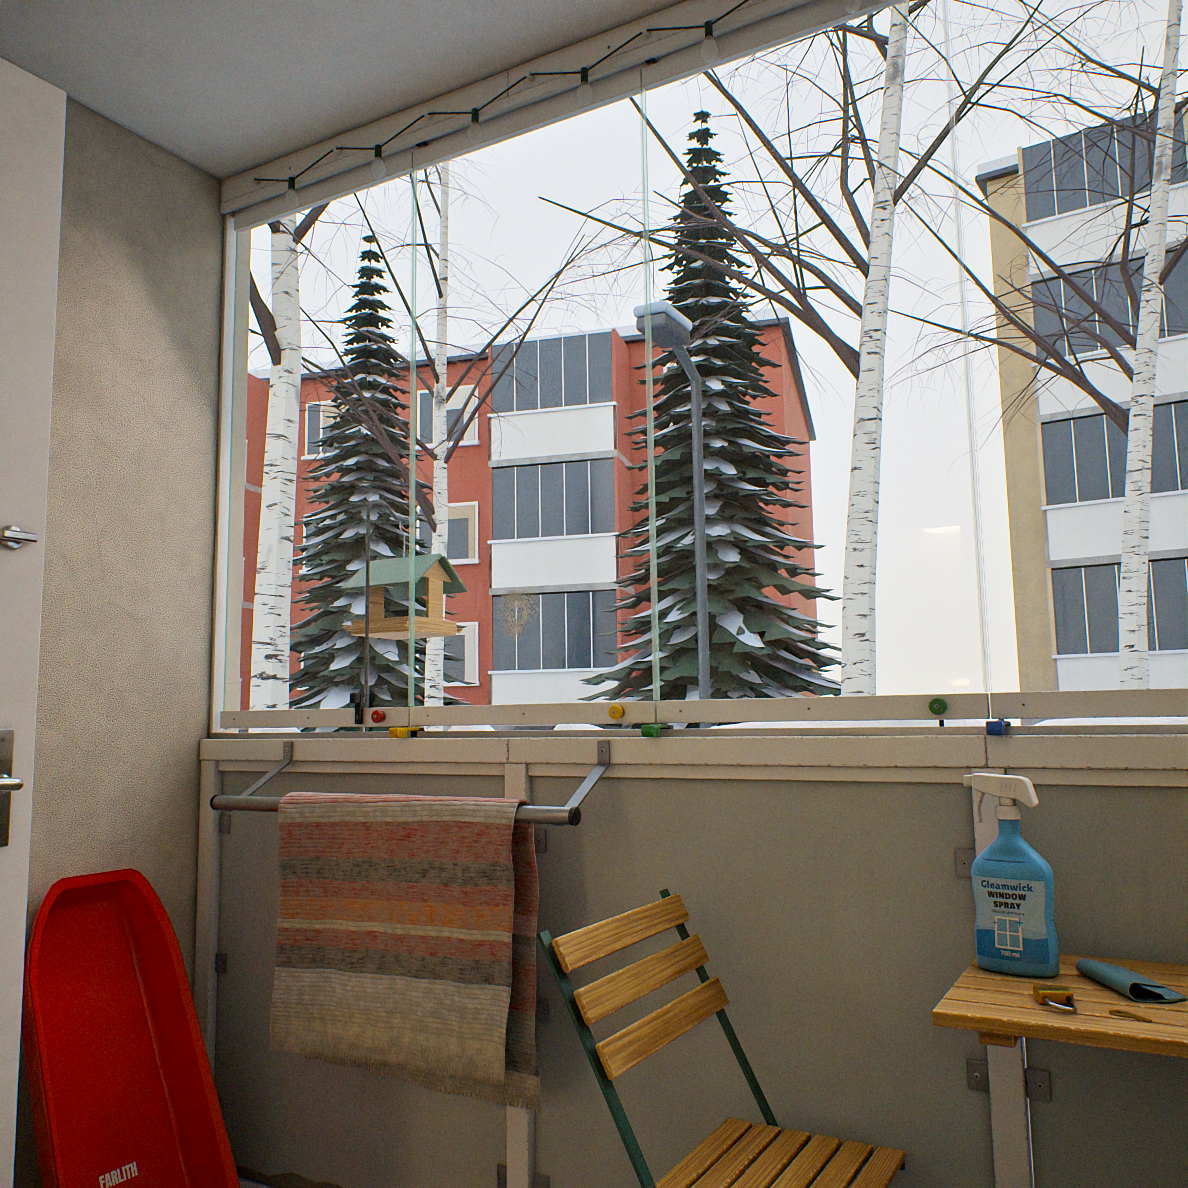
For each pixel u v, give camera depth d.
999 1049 1.555
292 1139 2.252
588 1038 1.385
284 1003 2.001
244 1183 2.293
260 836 2.388
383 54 2.179
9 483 1.444
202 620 2.522
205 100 2.330
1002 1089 1.548
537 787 2.029
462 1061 1.787
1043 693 1.603
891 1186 1.633
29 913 2.095
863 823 1.710
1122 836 1.521
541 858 2.009
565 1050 1.943
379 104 2.355
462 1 2.022
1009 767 1.586
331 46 2.150
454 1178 2.037
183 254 2.552
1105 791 1.538
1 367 1.447
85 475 2.275
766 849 1.787
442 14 2.058
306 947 1.990
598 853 1.949
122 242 2.402
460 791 2.120
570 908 1.967
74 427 2.261
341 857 1.970
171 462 2.476
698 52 2.023
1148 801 1.509
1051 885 1.397
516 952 1.818
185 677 2.466
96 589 2.279
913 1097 1.630
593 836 1.957
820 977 1.720
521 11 2.053
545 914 1.993
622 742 1.919
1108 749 1.520
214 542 2.571
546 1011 1.966
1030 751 1.572
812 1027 1.719
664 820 1.888
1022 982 1.362
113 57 2.175
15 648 1.434
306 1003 1.972
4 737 1.406
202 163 2.591
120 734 2.304
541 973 1.984
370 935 1.927
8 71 1.489
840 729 1.746
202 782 2.470
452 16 2.064
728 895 1.813
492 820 1.812
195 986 2.415
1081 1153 1.508
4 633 1.422
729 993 1.795
